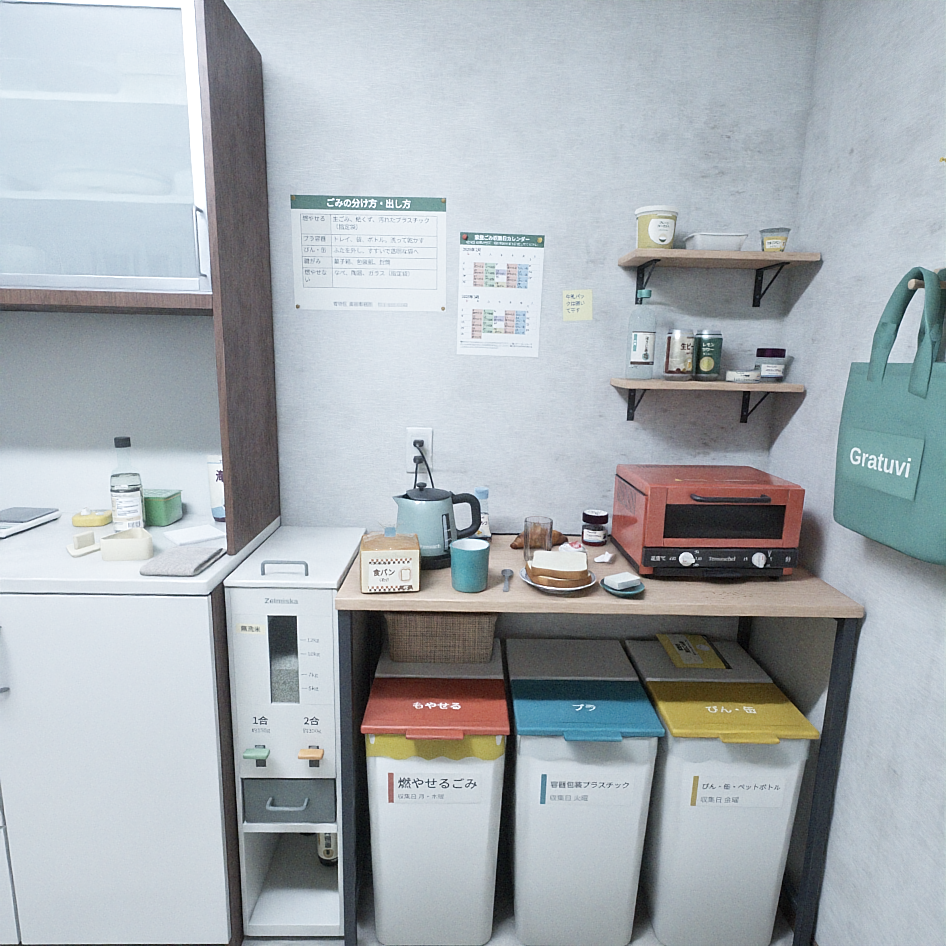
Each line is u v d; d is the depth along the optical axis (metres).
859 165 1.309
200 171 1.198
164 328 1.563
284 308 1.581
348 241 1.551
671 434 1.658
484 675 1.506
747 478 1.399
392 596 1.242
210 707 1.247
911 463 0.983
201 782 1.280
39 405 1.596
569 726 1.320
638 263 1.519
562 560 1.318
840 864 1.330
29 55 1.425
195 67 1.164
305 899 1.497
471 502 1.460
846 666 1.282
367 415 1.637
